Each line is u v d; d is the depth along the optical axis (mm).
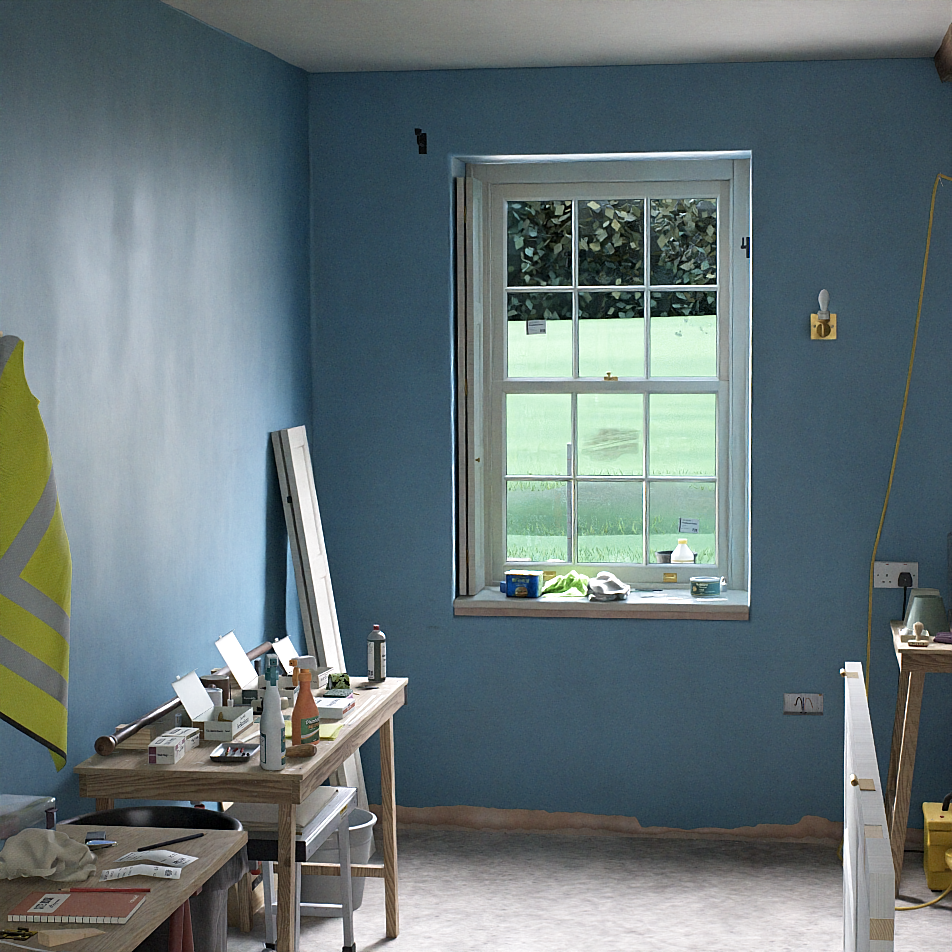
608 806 7217
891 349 6937
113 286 5179
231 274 6243
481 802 7289
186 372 5795
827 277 6952
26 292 4600
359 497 7273
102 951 3354
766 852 6990
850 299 6946
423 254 7168
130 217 5306
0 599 4216
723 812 7153
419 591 7265
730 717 7123
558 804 7245
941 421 6929
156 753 4854
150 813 4669
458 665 7263
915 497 6963
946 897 6437
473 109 7100
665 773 7175
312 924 6191
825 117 6912
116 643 5219
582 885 6598
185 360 5785
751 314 7007
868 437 6972
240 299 6344
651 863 6858
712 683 7124
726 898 6441
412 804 7330
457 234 7196
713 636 7110
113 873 3814
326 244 7220
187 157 5791
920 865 6813
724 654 7109
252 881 6328
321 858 6238
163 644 5602
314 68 7045
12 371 4262
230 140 6222
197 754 4962
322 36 6246
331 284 7229
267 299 6663
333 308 7234
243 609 6401
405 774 7326
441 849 7055
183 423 5770
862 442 6977
